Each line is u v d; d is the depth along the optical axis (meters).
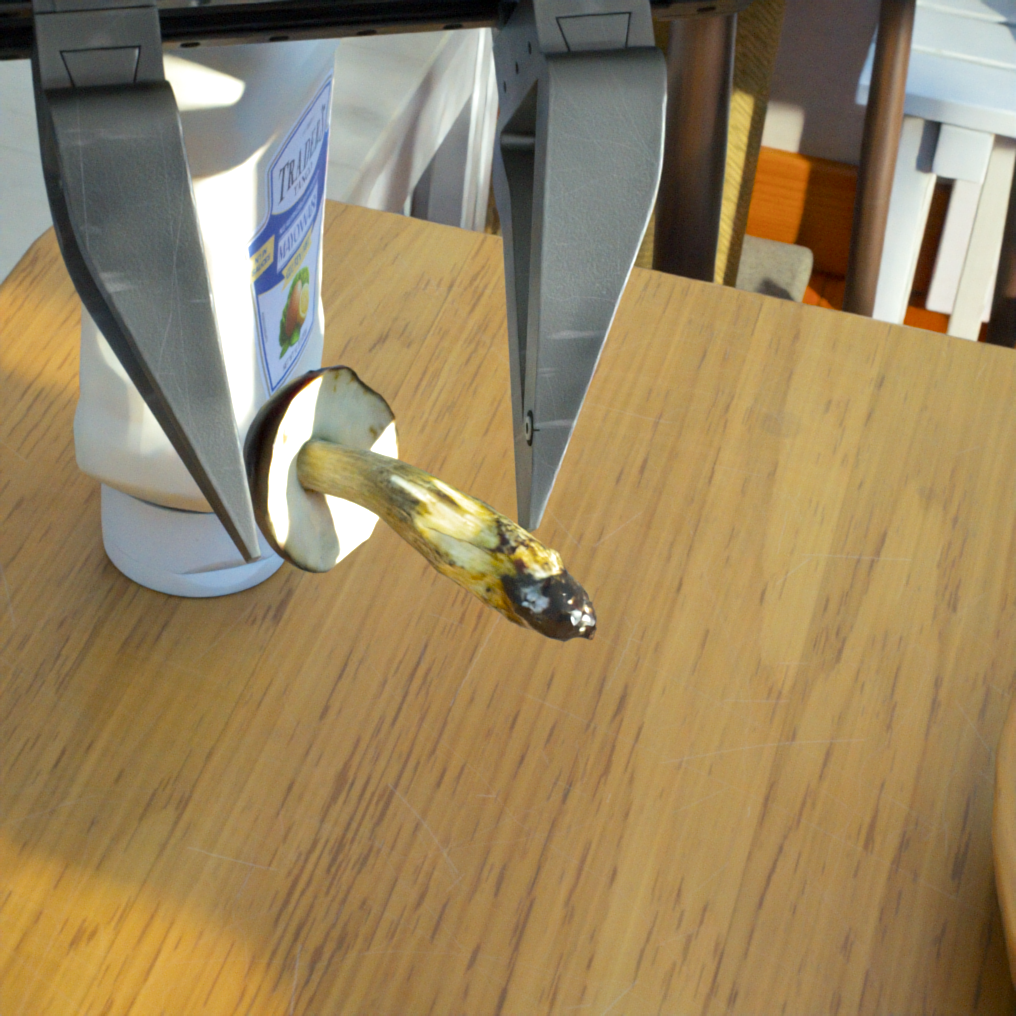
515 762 0.556
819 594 0.609
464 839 0.537
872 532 0.628
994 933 0.531
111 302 0.425
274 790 0.543
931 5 1.607
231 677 0.568
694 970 0.516
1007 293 1.143
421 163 1.016
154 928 0.511
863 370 0.680
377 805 0.543
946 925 0.532
